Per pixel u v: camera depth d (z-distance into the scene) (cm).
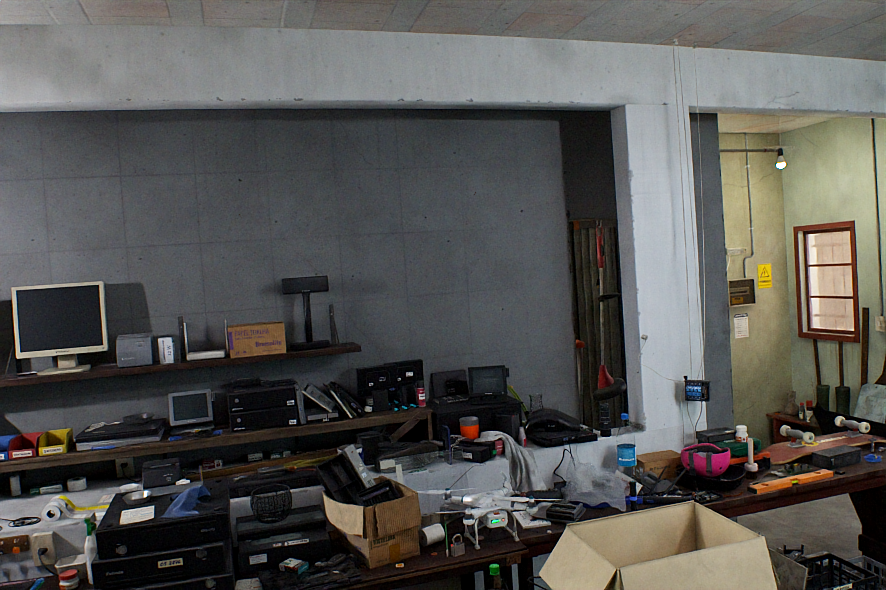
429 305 348.8
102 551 204.5
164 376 310.5
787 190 587.3
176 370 312.0
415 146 345.2
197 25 258.8
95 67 248.7
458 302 353.6
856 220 521.1
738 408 580.9
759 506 280.5
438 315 350.4
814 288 586.1
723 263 404.5
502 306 361.1
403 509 238.6
